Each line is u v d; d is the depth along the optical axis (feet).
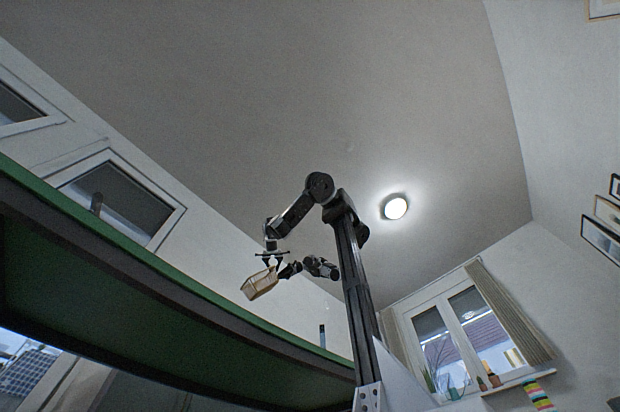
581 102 3.920
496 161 7.082
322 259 3.581
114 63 5.120
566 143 4.879
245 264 7.698
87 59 5.008
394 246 9.292
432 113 6.173
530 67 4.573
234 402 3.087
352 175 7.326
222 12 4.699
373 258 9.669
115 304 1.643
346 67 5.497
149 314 1.723
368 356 1.356
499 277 8.596
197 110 5.972
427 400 0.987
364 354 1.384
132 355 2.314
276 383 2.812
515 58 4.809
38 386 2.562
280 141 6.616
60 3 4.298
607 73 3.184
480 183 7.594
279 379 2.701
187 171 7.051
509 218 8.651
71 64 5.036
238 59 5.303
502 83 5.642
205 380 2.783
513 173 7.369
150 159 6.698
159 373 2.557
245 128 6.347
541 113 5.092
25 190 0.986
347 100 5.982
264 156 6.871
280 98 5.912
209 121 6.171
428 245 9.360
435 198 7.930
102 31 4.698
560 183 5.895
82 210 1.157
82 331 1.978
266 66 5.434
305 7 4.722
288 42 5.137
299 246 9.099
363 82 5.711
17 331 1.768
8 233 1.174
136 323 1.828
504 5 4.175
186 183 7.306
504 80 5.595
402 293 11.425
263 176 7.264
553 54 3.876
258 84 5.678
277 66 5.446
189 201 7.173
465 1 4.602
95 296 1.580
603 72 3.233
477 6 4.647
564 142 4.921
